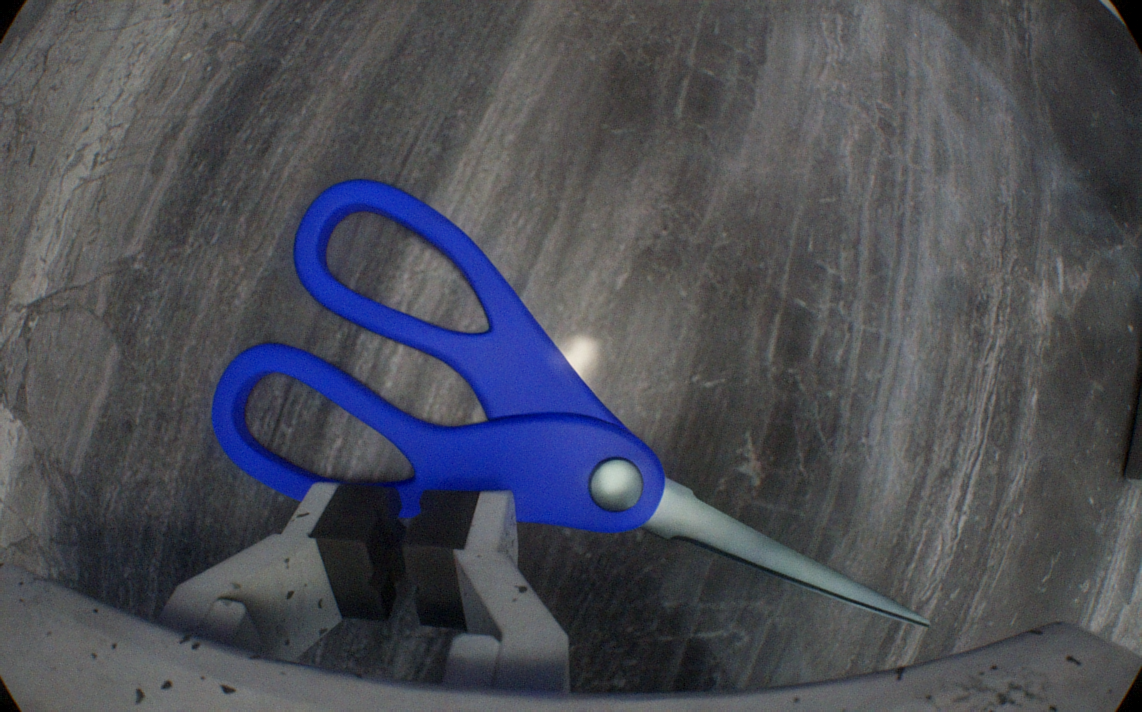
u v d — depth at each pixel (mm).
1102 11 194
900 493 160
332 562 91
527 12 160
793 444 158
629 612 151
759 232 161
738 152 163
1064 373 171
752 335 159
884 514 160
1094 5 193
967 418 164
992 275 169
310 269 142
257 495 145
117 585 138
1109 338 175
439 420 151
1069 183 178
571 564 151
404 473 149
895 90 170
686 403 156
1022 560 164
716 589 154
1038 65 182
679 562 153
